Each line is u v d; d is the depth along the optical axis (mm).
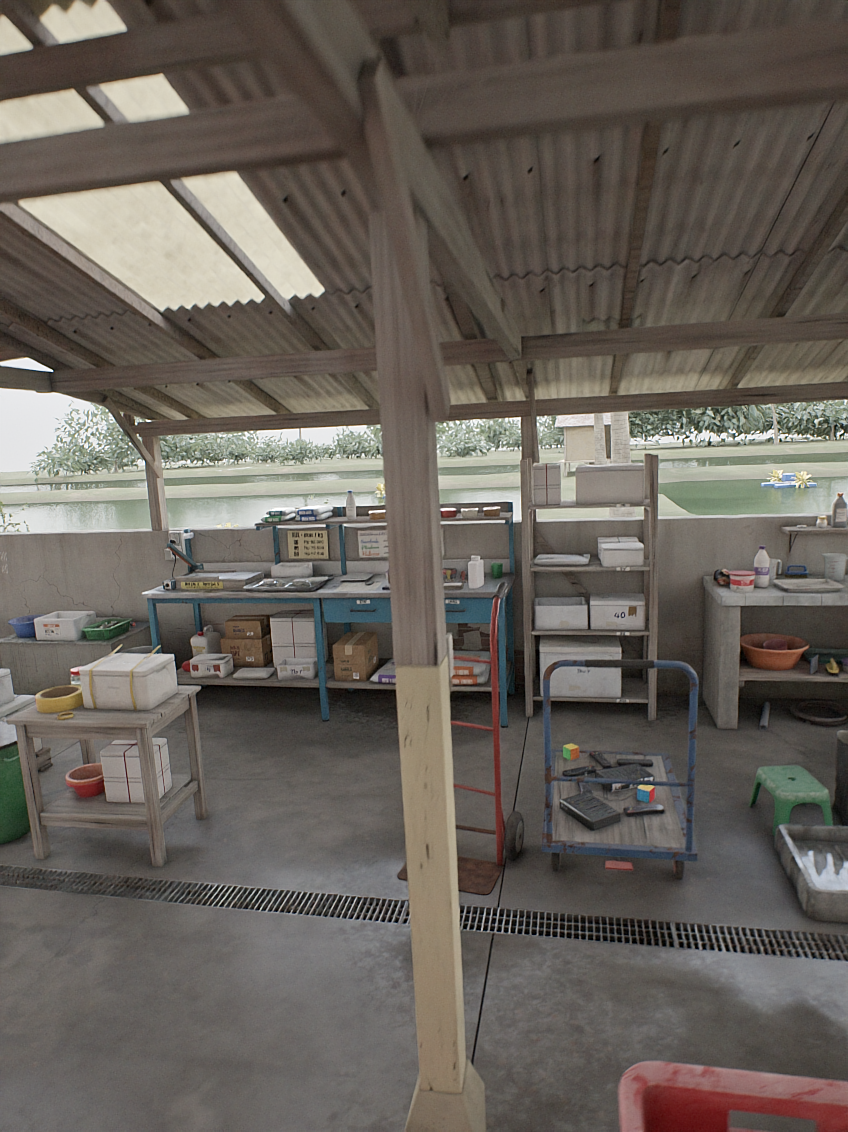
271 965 2481
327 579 4799
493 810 3466
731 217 2824
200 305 3688
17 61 1894
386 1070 2038
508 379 4697
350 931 2641
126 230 2971
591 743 4173
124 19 1890
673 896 2753
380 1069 2043
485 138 1275
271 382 4773
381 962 2473
